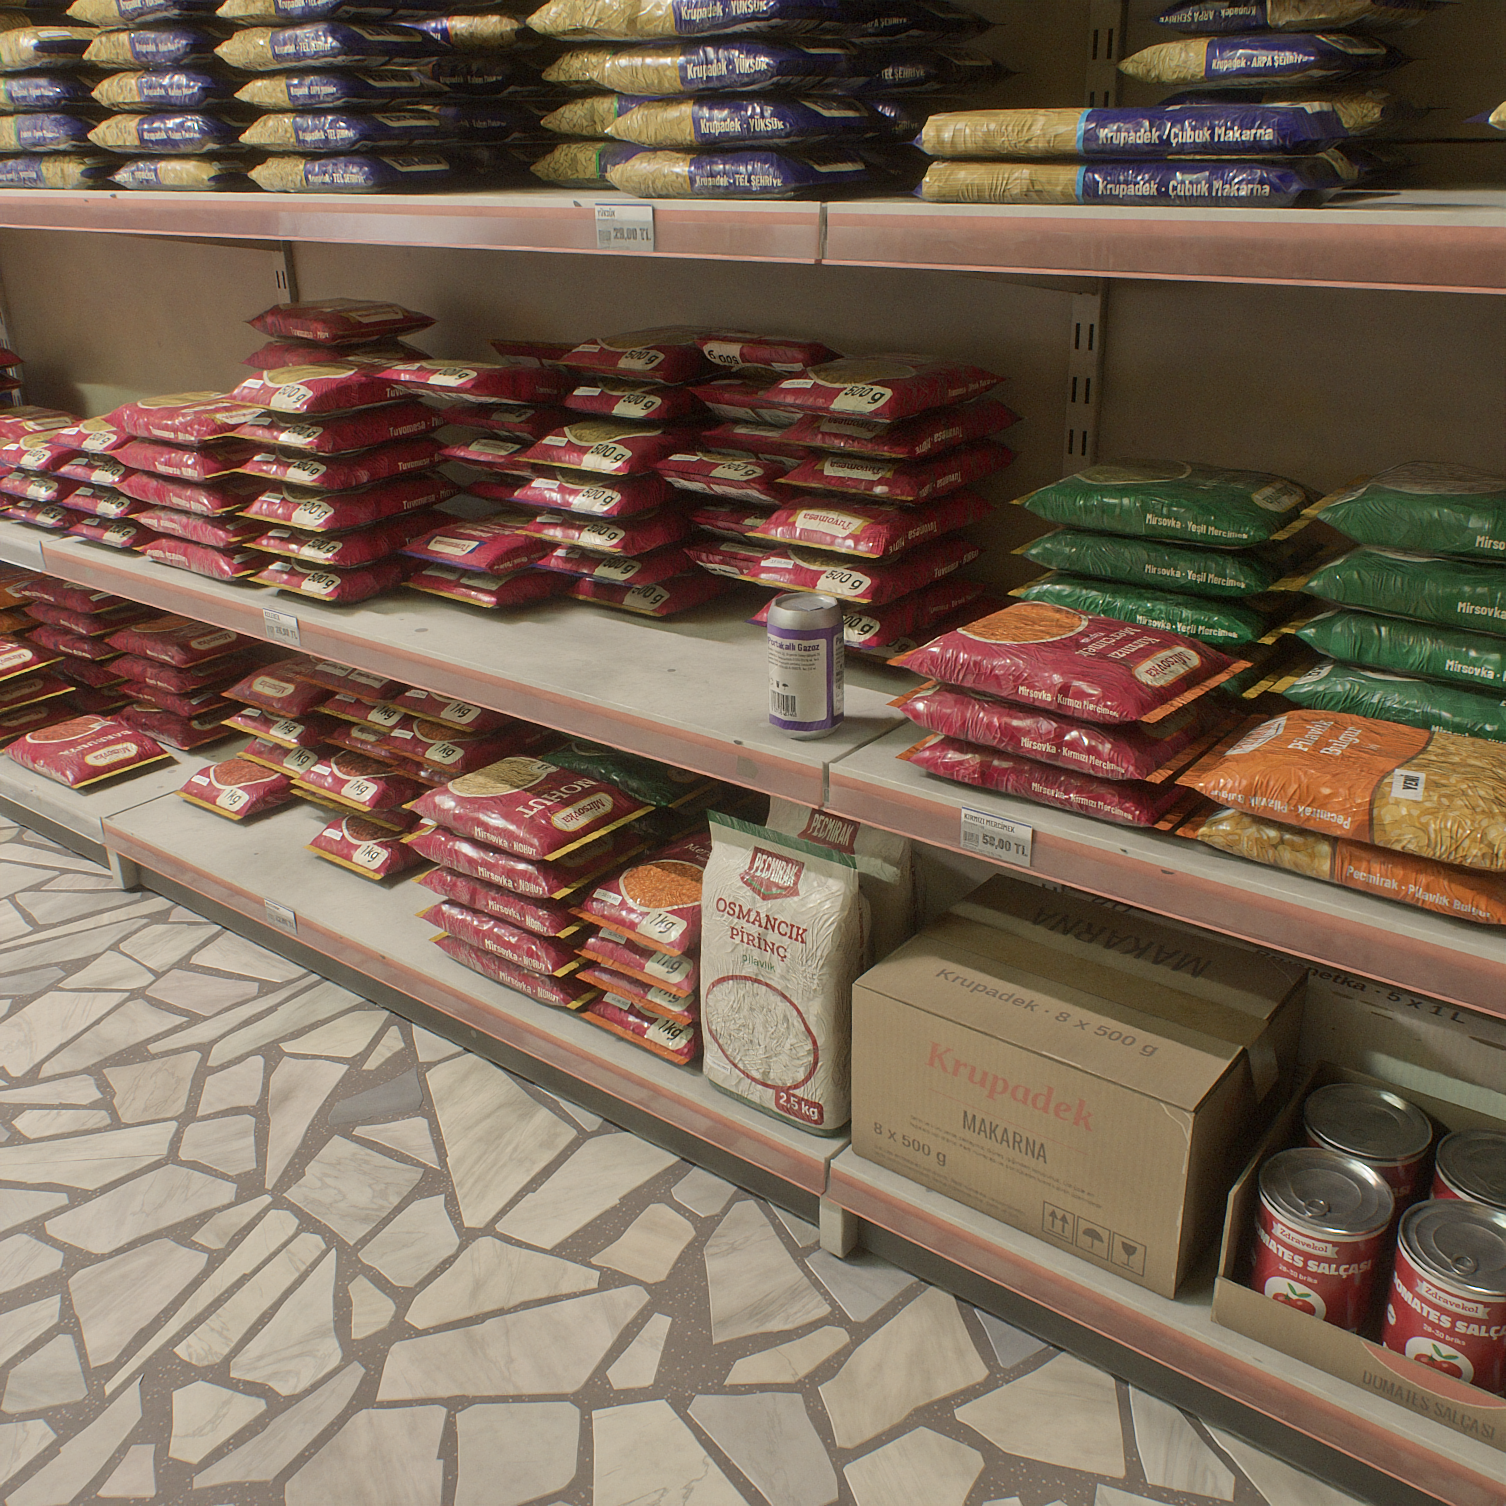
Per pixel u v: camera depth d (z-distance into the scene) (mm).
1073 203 944
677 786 1664
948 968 1315
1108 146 914
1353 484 1177
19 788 2226
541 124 1429
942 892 1745
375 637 1539
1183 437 1384
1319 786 961
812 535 1332
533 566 1567
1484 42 1135
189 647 2275
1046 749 1080
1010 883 1459
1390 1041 1300
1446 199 958
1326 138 834
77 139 1617
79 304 2497
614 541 1472
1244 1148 1265
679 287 1695
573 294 1799
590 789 1589
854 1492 1177
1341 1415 1102
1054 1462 1199
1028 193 955
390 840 1906
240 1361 1316
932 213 990
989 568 1561
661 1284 1394
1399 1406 1095
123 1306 1381
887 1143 1340
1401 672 1103
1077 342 1404
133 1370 1309
